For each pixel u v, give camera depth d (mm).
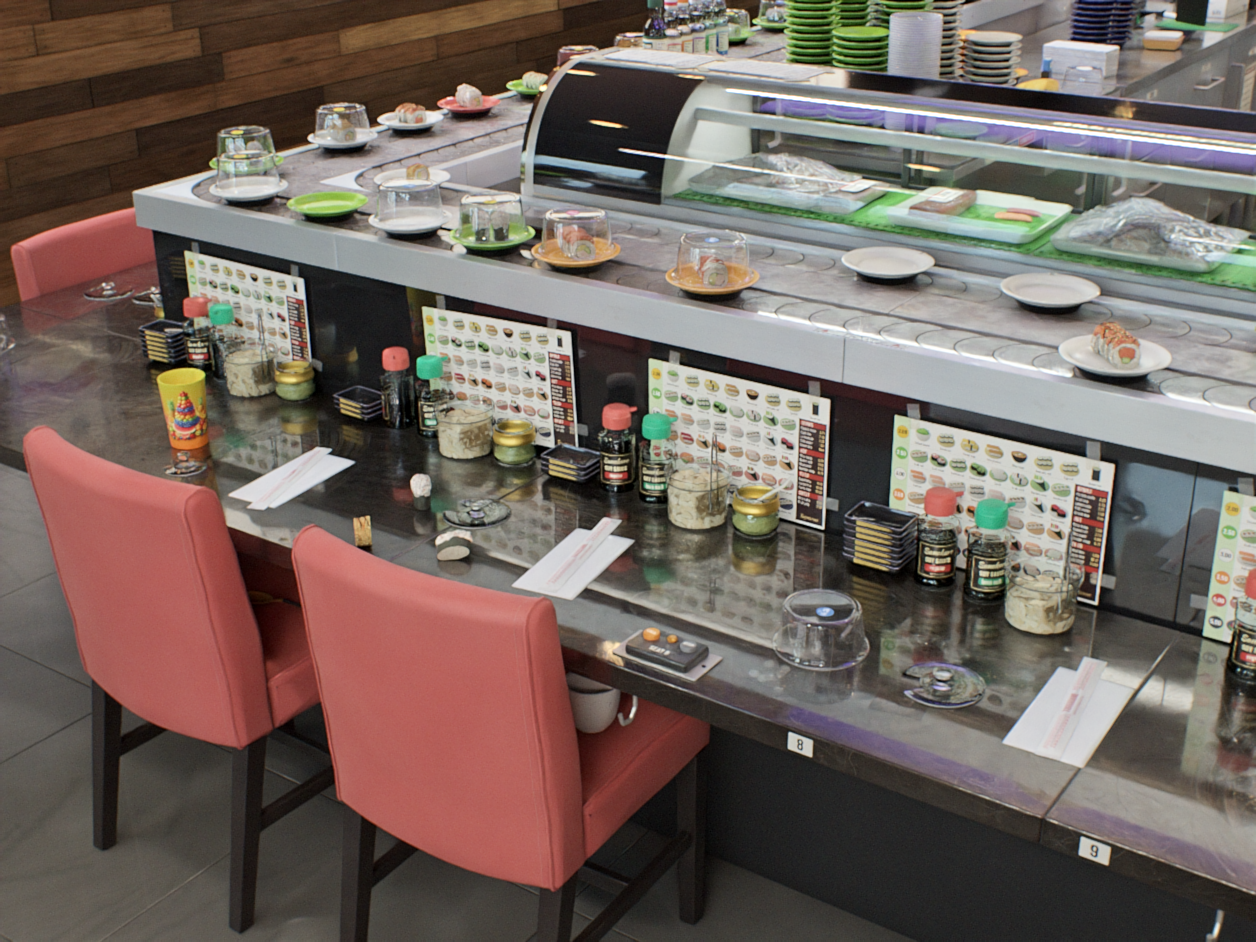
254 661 2589
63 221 5429
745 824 2844
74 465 2519
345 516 2574
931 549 2296
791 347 2407
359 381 3024
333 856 2932
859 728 2000
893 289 2556
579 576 2375
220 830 3008
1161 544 2192
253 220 3008
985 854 2557
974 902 2604
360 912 2556
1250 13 6193
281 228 2971
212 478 2715
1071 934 2513
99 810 2926
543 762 2186
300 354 3079
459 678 2156
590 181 3040
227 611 2514
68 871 2902
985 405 2252
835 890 2773
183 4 5632
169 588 2507
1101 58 4998
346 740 2395
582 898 2816
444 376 2872
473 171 3422
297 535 2513
